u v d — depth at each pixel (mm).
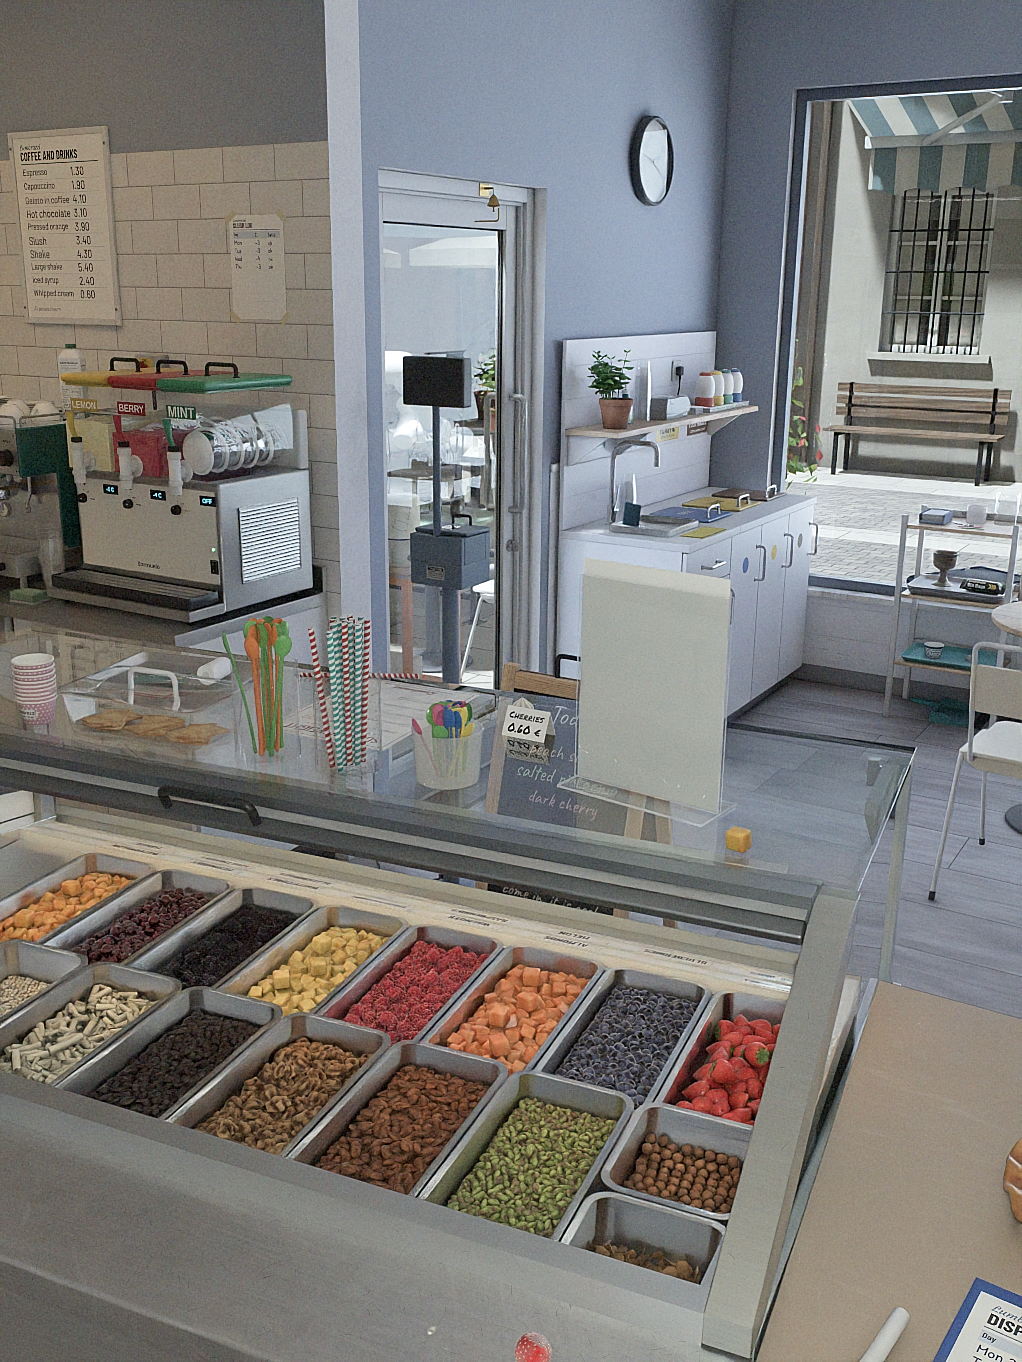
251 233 3890
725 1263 1163
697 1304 1188
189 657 2261
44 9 4105
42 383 4522
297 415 3849
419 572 3715
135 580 3827
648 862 1508
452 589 3741
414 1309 1184
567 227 4859
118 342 4286
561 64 4645
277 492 3822
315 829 1665
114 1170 1366
